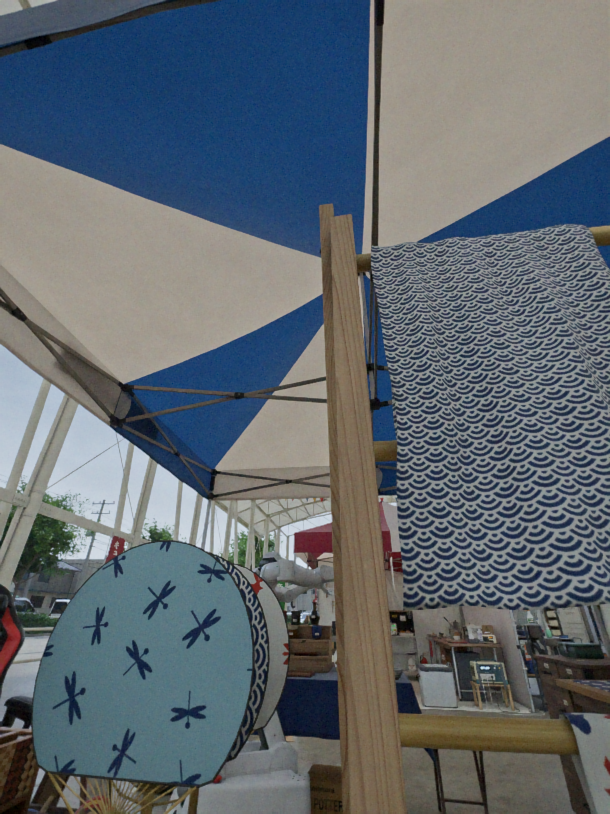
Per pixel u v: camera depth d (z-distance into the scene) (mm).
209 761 303
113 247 1581
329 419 449
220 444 3208
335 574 394
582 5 874
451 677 4767
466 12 886
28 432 6745
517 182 1516
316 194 1479
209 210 1582
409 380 403
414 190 1484
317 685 1980
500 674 4671
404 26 915
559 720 345
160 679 338
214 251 1797
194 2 687
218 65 982
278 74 1011
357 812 200
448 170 1373
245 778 1551
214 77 1011
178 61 969
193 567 386
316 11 878
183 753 308
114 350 2016
